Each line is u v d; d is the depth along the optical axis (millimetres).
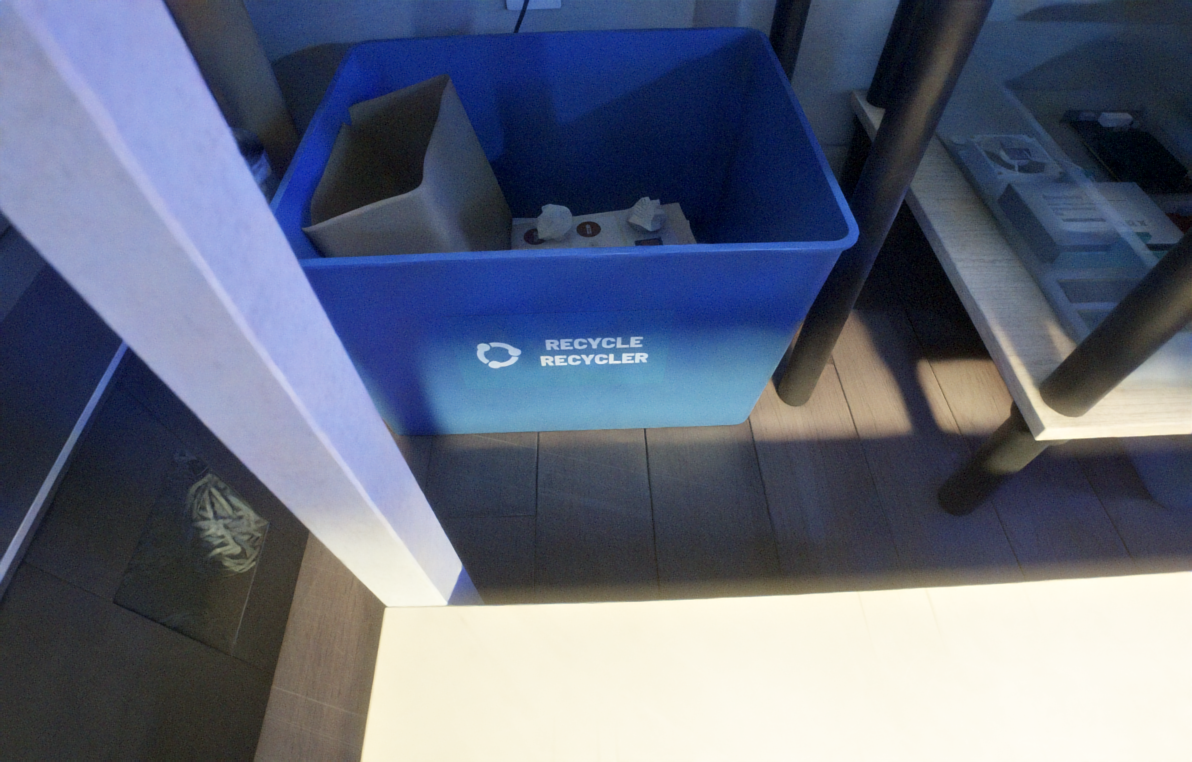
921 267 867
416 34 765
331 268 463
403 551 292
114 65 113
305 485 234
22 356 303
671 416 682
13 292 301
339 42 769
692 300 510
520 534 634
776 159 622
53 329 323
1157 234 560
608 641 351
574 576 606
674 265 472
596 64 708
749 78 709
